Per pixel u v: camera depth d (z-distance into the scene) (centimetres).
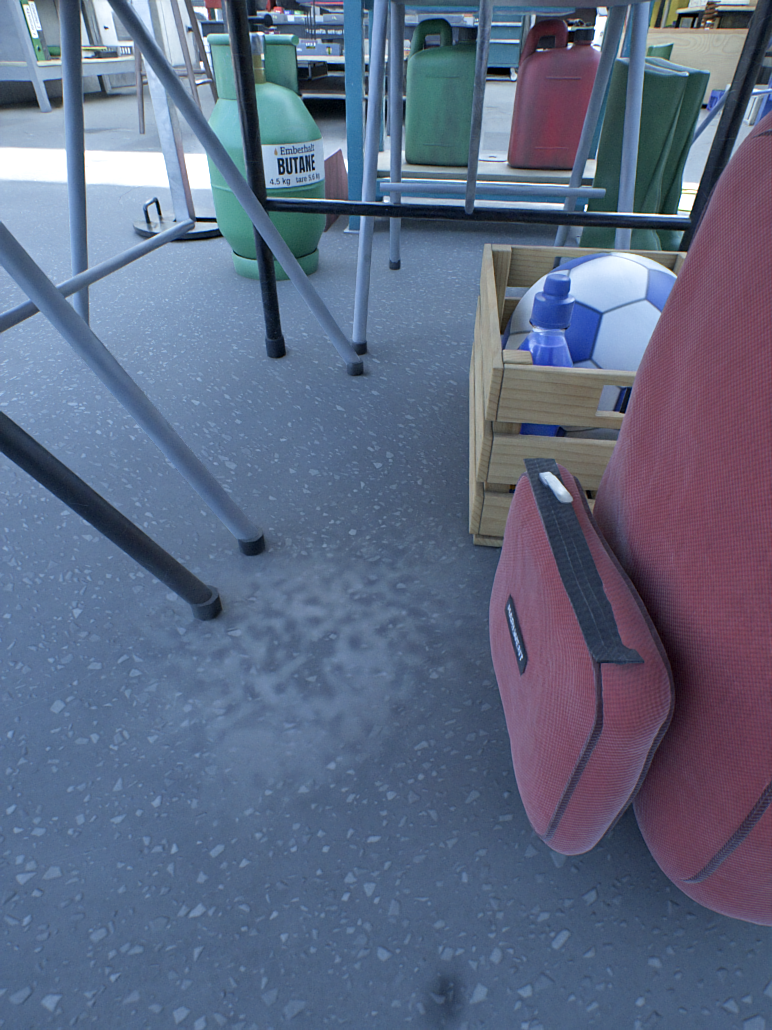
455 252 138.8
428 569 56.5
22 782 40.1
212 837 37.5
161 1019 30.6
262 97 103.3
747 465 24.1
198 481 53.3
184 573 49.0
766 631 23.7
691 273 29.7
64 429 75.6
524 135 142.0
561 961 32.6
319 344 97.0
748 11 419.6
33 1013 30.7
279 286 119.0
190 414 78.9
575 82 134.5
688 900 35.0
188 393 83.4
